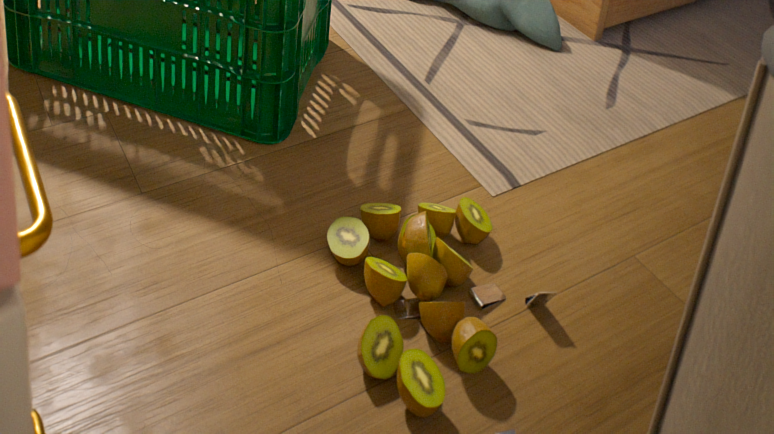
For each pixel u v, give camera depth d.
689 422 0.444
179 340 0.936
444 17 1.621
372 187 1.184
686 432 0.447
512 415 0.885
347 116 1.327
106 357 0.910
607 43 1.580
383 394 0.895
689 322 0.450
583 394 0.914
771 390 0.395
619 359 0.958
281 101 1.250
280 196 1.154
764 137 0.389
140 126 1.266
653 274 1.078
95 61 1.322
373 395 0.893
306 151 1.243
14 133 0.422
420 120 1.330
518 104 1.381
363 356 0.892
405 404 0.867
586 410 0.897
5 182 0.199
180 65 1.266
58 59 1.348
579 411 0.895
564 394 0.912
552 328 0.989
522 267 1.071
